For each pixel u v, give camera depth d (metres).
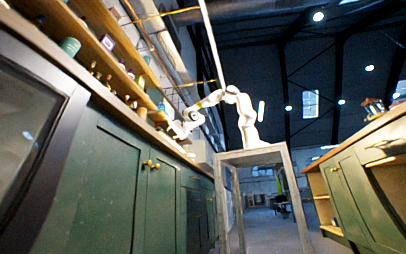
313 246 1.519
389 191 0.932
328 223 1.863
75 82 0.388
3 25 0.266
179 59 2.508
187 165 1.280
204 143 3.388
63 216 0.332
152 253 0.607
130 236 0.528
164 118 2.075
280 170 5.058
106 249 0.425
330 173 1.503
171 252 0.766
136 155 0.684
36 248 0.282
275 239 1.921
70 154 0.383
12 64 0.267
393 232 0.880
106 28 1.229
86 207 0.400
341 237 1.500
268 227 2.859
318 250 1.401
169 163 0.970
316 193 2.069
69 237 0.342
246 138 1.283
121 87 1.405
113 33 1.277
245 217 5.184
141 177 0.671
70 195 0.359
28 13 0.793
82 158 0.416
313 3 3.508
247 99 1.469
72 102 0.374
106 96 0.492
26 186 0.259
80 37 0.930
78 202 0.382
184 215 1.019
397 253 0.892
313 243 1.614
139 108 1.631
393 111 0.731
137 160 0.684
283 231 2.365
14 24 0.274
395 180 0.954
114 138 0.572
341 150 1.249
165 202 0.837
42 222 0.268
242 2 3.519
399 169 0.979
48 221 0.304
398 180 0.951
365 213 1.068
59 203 0.330
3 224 0.230
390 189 0.936
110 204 0.483
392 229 0.882
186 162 1.207
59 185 0.339
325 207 1.960
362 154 1.024
